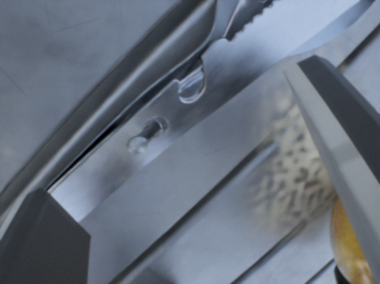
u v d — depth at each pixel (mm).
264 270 202
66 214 93
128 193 135
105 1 97
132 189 135
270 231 183
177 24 111
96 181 116
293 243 199
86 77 106
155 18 105
